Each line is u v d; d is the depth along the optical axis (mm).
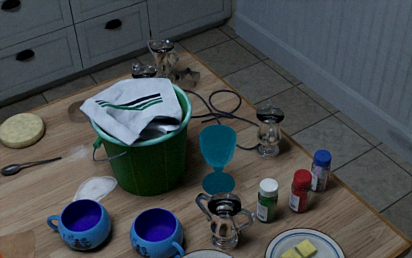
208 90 1471
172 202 1164
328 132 2675
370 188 2379
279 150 1281
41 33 2694
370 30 2397
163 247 1011
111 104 1102
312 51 2829
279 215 1129
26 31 2638
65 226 1097
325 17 2628
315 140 2632
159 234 1091
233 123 1362
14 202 1172
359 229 1092
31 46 2703
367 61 2492
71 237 1032
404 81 2333
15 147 1300
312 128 2702
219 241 1064
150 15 3028
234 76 3061
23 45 2672
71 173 1239
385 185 2389
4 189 1203
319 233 1067
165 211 1069
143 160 1084
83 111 1145
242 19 3287
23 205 1165
